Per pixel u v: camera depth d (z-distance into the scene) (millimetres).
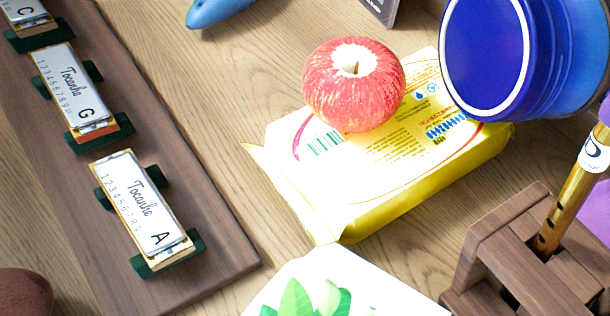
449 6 477
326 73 431
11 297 386
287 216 487
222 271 444
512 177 527
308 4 639
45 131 506
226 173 507
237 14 621
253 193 498
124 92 535
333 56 437
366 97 429
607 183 443
